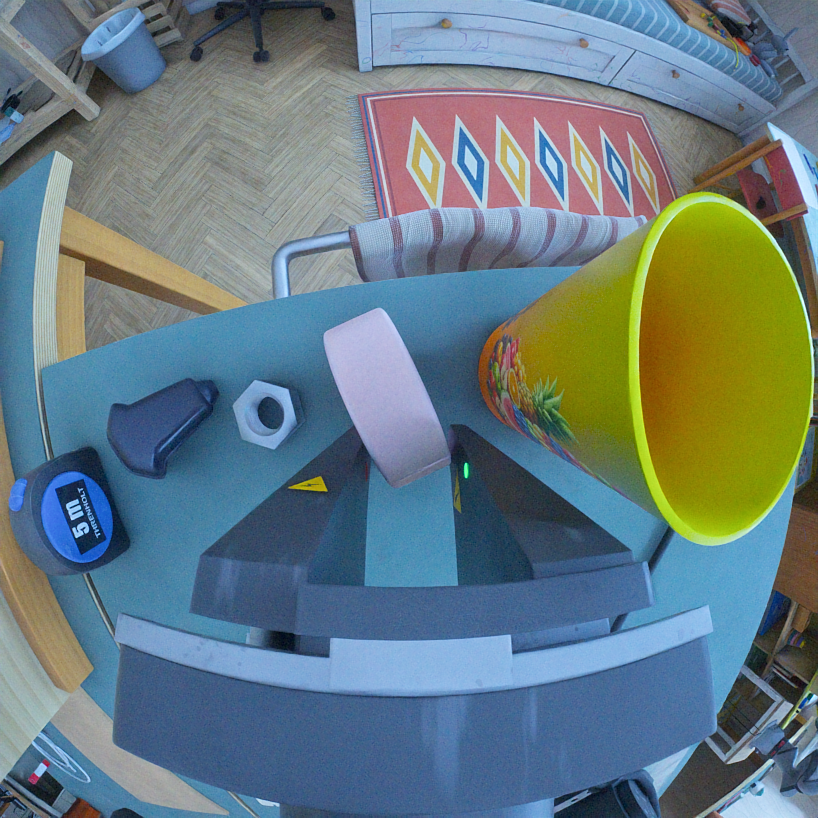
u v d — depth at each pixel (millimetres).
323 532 55
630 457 54
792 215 528
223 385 167
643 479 51
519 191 895
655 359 120
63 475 129
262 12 693
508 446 178
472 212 201
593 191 906
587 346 63
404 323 170
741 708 1047
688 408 101
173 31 674
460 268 270
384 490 176
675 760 241
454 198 888
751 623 216
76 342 234
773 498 54
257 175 852
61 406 160
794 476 201
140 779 190
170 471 169
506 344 126
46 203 148
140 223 836
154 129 798
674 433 103
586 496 184
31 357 155
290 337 167
